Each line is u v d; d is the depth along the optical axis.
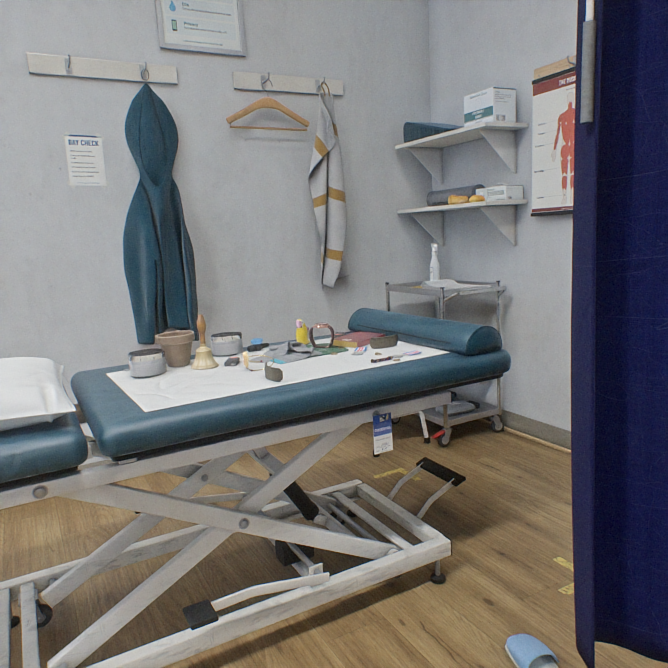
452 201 2.998
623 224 0.843
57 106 2.532
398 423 3.401
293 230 3.113
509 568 1.931
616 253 0.855
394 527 2.228
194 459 1.439
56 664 1.446
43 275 2.582
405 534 2.173
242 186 2.953
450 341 1.803
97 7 2.561
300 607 1.630
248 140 2.940
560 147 2.631
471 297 3.325
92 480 1.332
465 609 1.739
